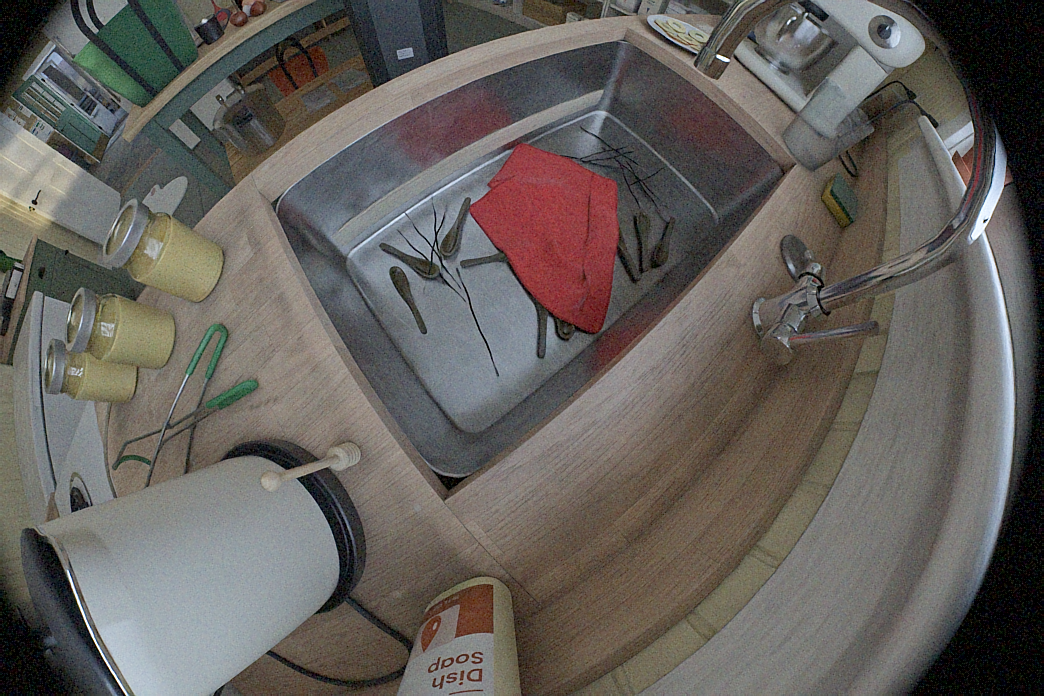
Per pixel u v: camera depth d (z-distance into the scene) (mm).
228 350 250
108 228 1294
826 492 110
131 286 1291
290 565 135
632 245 512
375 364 328
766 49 299
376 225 508
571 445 232
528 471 228
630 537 214
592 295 492
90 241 1127
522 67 373
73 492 199
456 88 352
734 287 256
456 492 227
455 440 384
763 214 275
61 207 746
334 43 1706
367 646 192
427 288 500
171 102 510
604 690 105
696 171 504
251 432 234
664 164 553
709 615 111
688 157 497
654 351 245
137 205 143
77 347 125
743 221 321
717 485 193
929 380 63
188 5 730
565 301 473
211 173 875
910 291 105
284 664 174
